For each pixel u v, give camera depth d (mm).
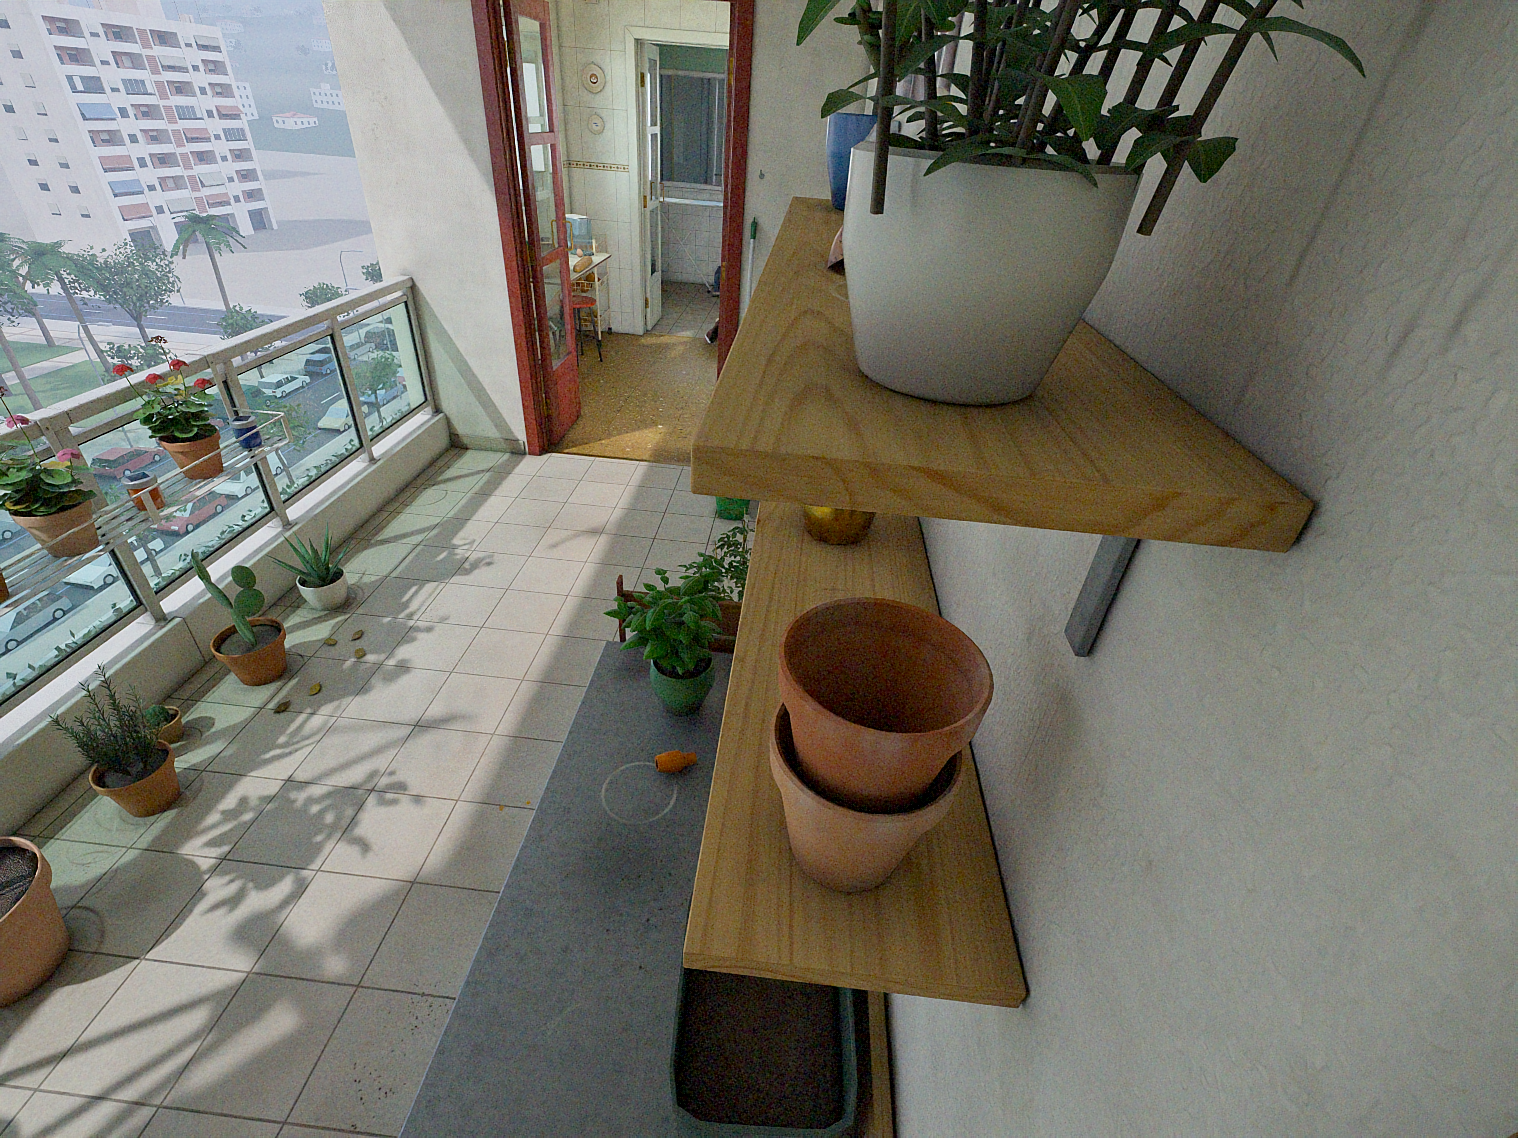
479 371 3597
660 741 1091
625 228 5503
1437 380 171
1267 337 235
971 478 207
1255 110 255
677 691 1080
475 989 773
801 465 210
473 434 3801
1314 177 221
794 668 371
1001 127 216
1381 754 176
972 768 496
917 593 676
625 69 4925
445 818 1895
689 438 4170
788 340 311
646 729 1110
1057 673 378
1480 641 154
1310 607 204
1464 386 164
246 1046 1422
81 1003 1466
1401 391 181
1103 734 320
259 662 2197
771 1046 679
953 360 237
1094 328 376
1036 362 243
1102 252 220
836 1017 706
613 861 914
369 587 2735
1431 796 162
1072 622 347
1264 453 231
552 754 2104
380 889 1717
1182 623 267
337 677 2313
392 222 3229
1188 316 285
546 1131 671
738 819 447
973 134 224
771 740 379
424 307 3437
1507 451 153
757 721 520
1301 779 201
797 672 374
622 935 834
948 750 321
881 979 373
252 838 1808
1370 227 197
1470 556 159
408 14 2787
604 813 974
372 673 2340
